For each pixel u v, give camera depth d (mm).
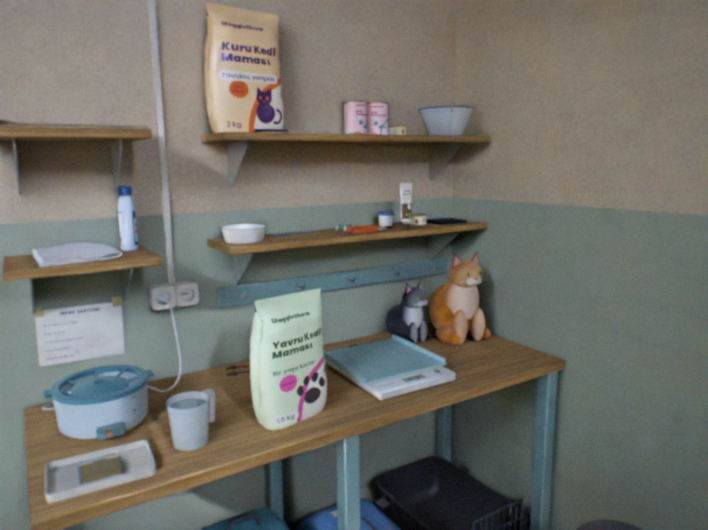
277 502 1812
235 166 1559
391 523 1786
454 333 1833
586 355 1664
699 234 1352
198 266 1612
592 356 1646
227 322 1686
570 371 1720
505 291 1917
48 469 1121
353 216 1872
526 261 1823
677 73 1357
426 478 2157
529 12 1710
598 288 1605
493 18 1835
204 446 1211
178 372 1627
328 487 1986
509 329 1919
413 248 2031
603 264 1584
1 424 1401
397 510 1915
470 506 2021
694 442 1415
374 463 2085
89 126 1197
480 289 2021
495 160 1893
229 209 1636
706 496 1404
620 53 1475
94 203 1440
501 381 1561
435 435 2237
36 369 1425
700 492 1416
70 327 1448
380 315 1996
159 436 1258
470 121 1975
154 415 1364
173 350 1610
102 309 1483
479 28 1892
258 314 1241
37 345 1418
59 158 1382
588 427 1685
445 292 1871
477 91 1931
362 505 1871
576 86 1598
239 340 1716
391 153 1916
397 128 1818
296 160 1728
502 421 1995
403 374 1521
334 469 1988
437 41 1950
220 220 1627
